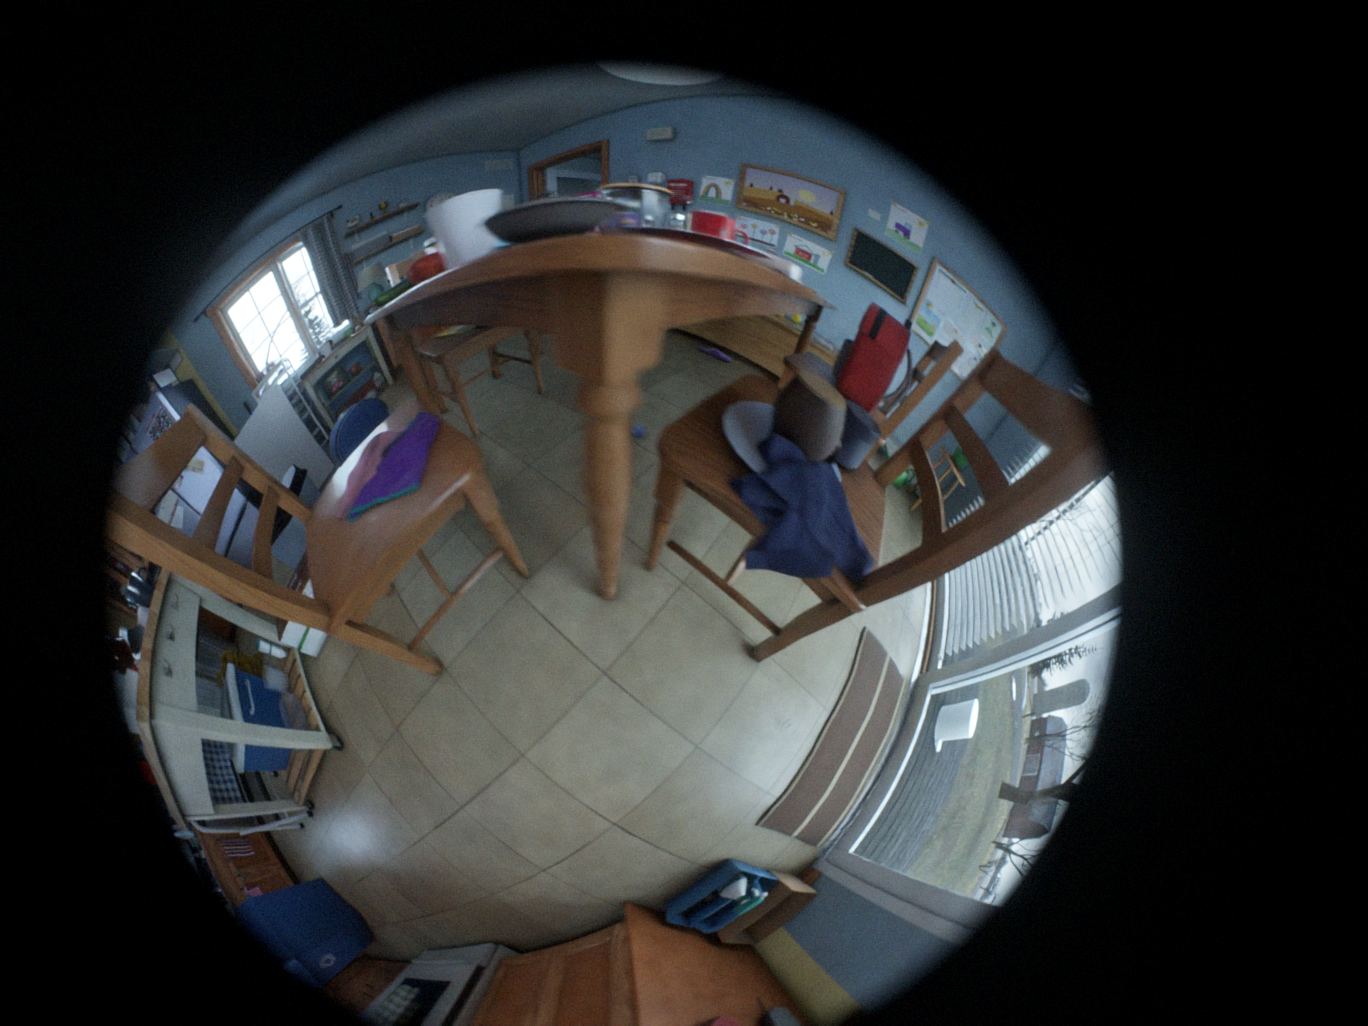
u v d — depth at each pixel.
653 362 0.203
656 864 0.481
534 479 0.916
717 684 0.693
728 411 0.401
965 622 0.368
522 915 0.339
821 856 0.376
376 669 0.675
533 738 0.640
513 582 0.789
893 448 0.993
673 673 0.706
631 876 0.462
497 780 0.587
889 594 0.246
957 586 0.480
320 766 0.456
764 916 0.239
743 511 0.361
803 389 0.266
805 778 0.552
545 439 0.986
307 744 0.340
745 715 0.658
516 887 0.414
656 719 0.664
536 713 0.666
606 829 0.541
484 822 0.524
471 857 0.453
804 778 0.552
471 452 0.385
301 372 0.613
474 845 0.479
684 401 1.086
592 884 0.445
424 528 0.404
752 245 0.564
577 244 0.055
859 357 0.369
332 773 0.464
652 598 0.776
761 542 0.346
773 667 0.703
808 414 0.281
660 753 0.630
